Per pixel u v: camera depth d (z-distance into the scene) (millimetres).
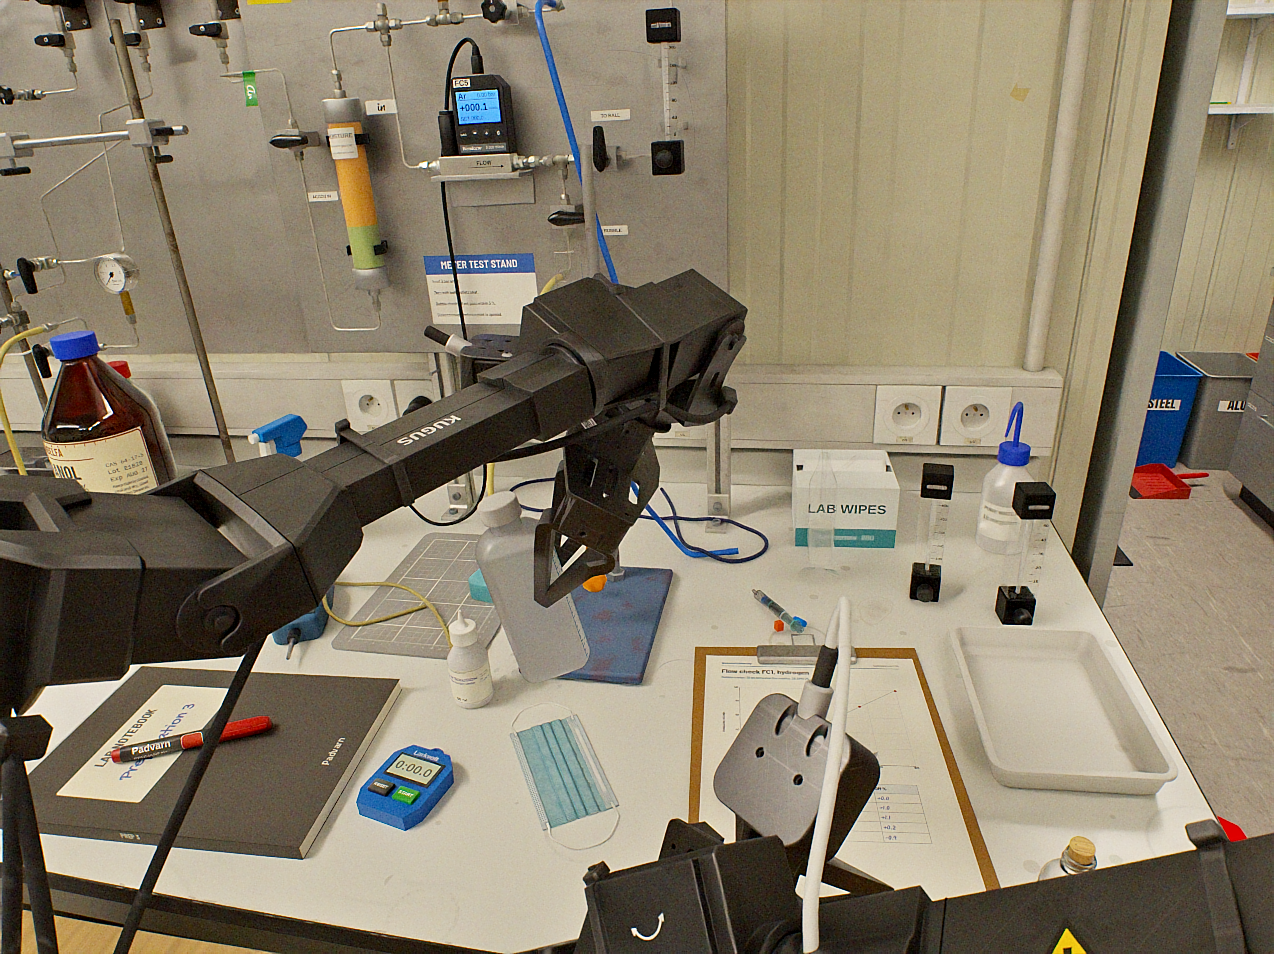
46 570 233
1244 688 2109
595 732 749
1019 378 1047
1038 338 1046
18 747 232
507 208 993
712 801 661
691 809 656
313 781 689
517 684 819
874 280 1080
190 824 649
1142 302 1035
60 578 229
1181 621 2397
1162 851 594
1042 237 1003
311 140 985
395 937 566
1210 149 3180
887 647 842
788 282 1102
